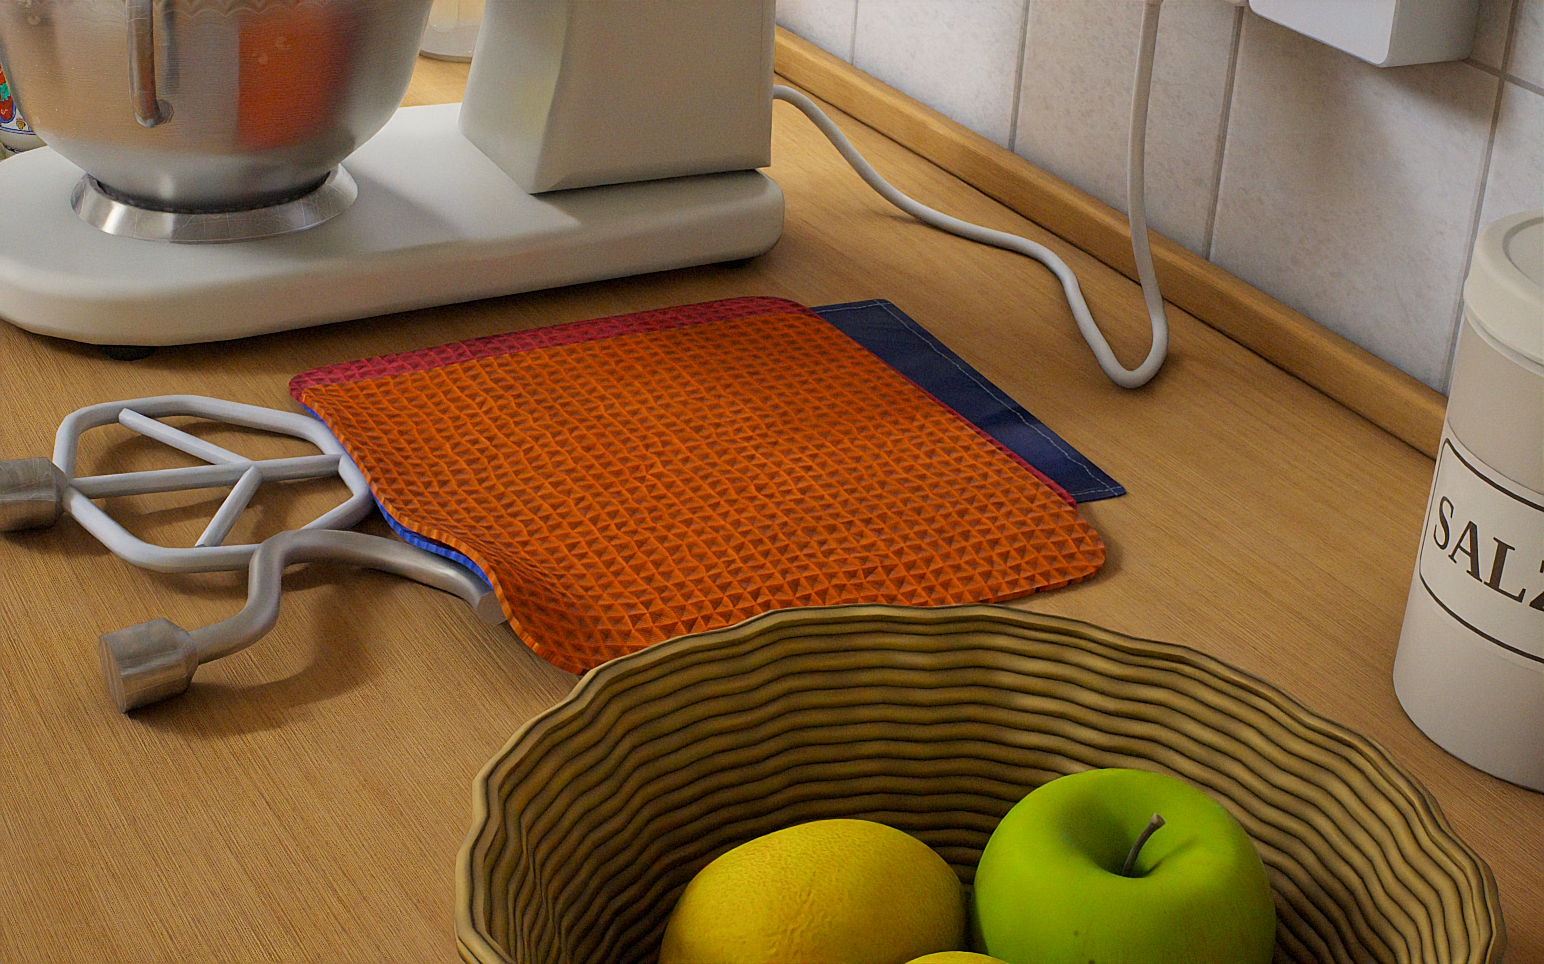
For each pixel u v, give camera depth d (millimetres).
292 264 914
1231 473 879
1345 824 566
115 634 678
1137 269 1041
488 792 528
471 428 853
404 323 954
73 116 885
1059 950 518
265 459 837
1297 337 956
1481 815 682
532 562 761
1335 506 860
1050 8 1088
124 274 895
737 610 750
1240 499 860
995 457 858
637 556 774
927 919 534
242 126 885
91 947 585
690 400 884
